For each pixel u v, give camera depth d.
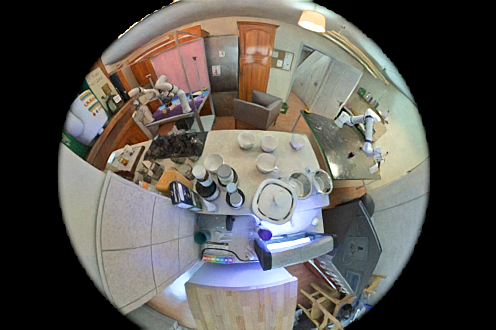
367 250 0.289
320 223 0.554
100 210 0.054
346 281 0.219
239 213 0.504
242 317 0.194
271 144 0.687
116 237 0.073
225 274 0.463
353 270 0.248
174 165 0.619
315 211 0.594
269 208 0.386
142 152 0.670
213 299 0.258
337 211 0.704
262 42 0.736
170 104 1.115
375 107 0.760
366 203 0.692
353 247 0.342
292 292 0.274
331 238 0.288
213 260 0.439
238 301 0.261
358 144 1.127
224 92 1.658
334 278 0.312
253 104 1.317
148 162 0.629
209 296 0.266
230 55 0.949
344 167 0.866
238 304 0.250
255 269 0.522
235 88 1.547
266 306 0.238
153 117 1.079
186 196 0.366
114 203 0.091
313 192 0.557
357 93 1.088
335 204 1.376
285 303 0.238
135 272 0.075
